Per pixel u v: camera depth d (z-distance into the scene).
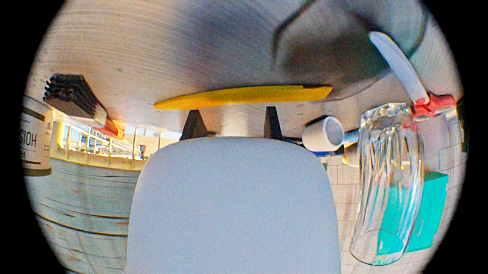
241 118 0.128
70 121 0.083
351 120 0.123
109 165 0.218
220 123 0.144
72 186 0.087
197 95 0.074
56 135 0.092
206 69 0.054
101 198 0.134
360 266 0.534
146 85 0.060
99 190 0.135
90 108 0.051
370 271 0.399
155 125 0.144
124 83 0.052
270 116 0.054
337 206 1.015
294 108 0.101
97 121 0.064
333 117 0.112
